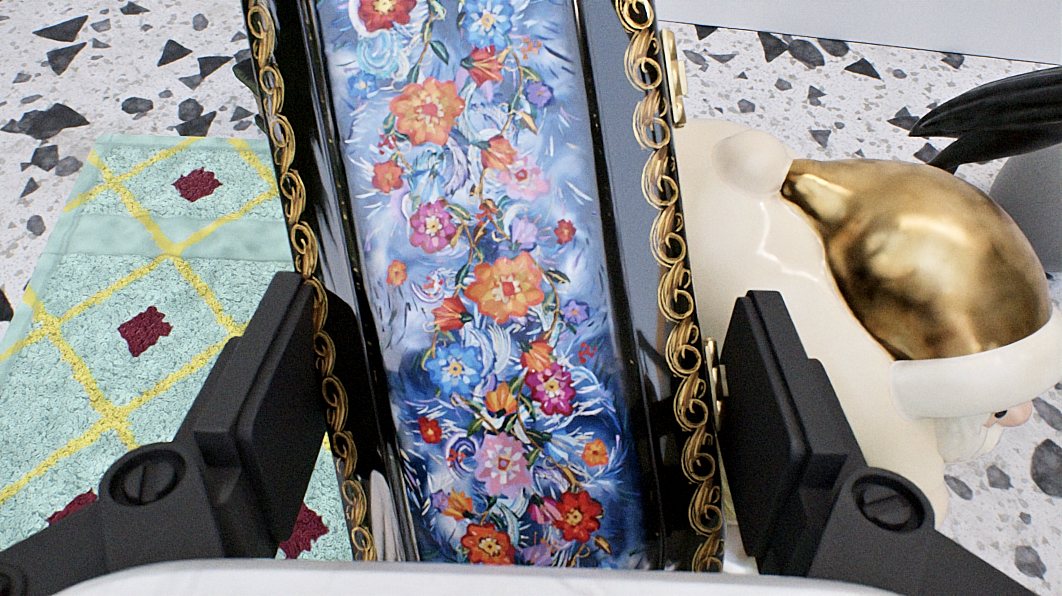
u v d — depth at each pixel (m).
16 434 0.268
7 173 0.339
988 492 0.272
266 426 0.103
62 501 0.256
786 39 0.407
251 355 0.106
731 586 0.067
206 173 0.338
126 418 0.273
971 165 0.360
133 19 0.399
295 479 0.117
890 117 0.376
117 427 0.271
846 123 0.373
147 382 0.281
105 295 0.301
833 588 0.068
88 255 0.311
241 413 0.099
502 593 0.065
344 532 0.253
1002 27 0.387
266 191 0.333
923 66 0.398
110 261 0.310
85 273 0.307
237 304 0.301
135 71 0.377
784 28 0.405
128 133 0.354
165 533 0.085
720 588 0.067
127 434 0.270
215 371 0.114
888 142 0.367
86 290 0.302
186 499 0.089
